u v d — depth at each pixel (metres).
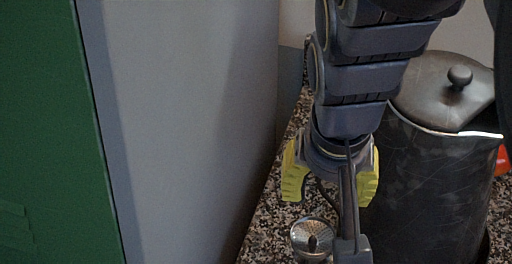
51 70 0.448
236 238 0.868
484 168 0.641
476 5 0.857
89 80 0.446
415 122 0.619
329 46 0.338
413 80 0.649
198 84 0.602
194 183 0.645
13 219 0.575
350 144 0.447
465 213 0.668
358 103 0.406
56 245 0.581
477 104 0.628
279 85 1.040
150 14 0.470
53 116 0.477
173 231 0.610
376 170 0.510
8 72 0.463
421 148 0.628
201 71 0.603
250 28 0.742
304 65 0.976
